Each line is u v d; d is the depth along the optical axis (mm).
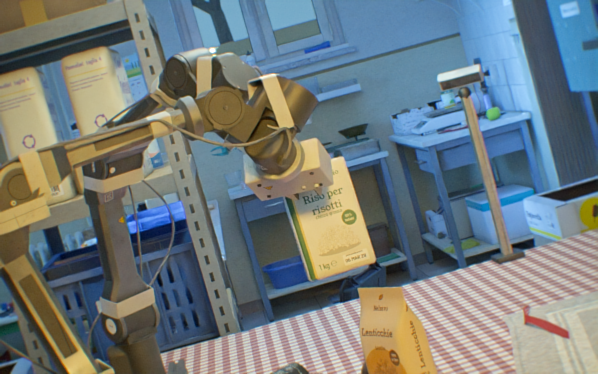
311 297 7776
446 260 7751
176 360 2461
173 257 2680
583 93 6339
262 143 1564
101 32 2914
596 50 4627
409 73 7759
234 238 7765
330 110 7744
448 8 7745
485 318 2093
